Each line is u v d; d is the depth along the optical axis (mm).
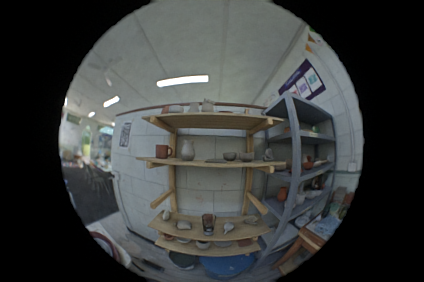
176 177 655
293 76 843
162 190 642
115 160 680
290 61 756
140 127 714
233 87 2097
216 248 368
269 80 1558
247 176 609
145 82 1665
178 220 474
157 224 375
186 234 348
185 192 639
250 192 570
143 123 717
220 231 394
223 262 259
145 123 716
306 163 407
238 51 1039
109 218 488
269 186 626
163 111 488
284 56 809
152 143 692
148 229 575
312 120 568
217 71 1593
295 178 313
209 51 1092
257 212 598
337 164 281
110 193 1193
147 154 681
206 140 684
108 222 389
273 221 570
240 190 632
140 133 706
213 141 682
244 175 646
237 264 219
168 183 649
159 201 403
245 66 1366
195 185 645
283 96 407
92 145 2736
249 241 396
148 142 694
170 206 623
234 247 364
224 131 690
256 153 664
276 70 1208
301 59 511
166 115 406
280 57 886
